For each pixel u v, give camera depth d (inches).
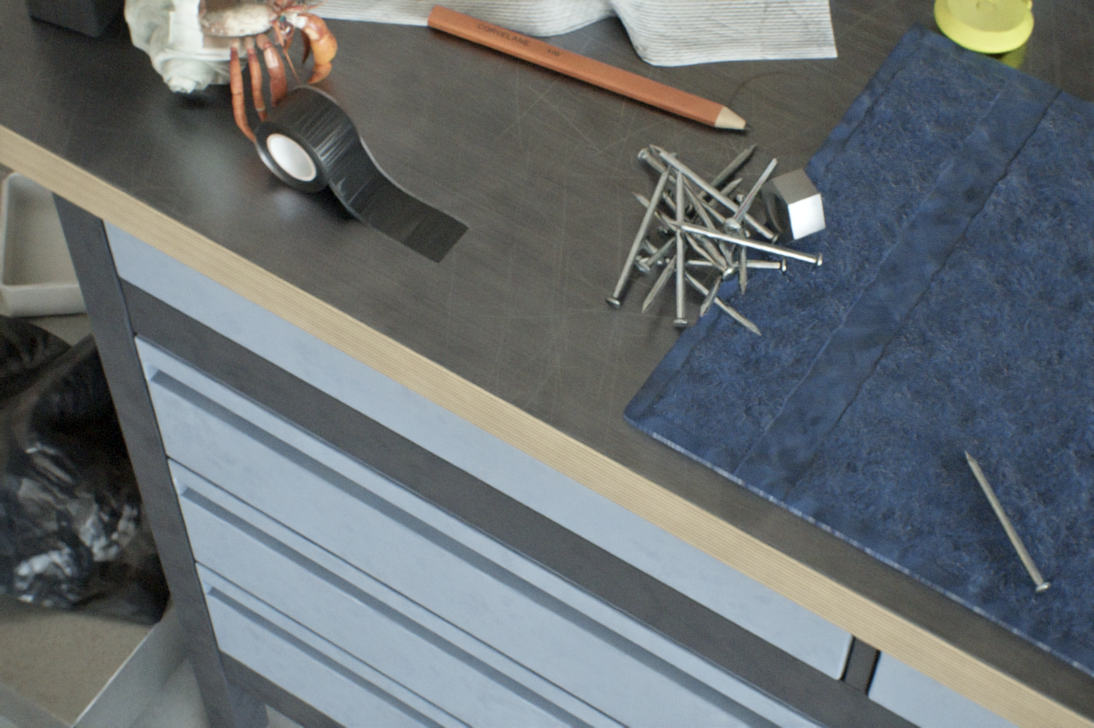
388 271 40.63
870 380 39.13
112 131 42.46
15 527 67.46
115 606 67.30
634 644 47.78
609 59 43.55
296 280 40.50
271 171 41.93
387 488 48.25
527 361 39.52
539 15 43.80
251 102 42.89
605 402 39.04
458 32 43.65
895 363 39.34
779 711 45.25
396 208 41.40
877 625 37.31
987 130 42.33
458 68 43.40
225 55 41.53
